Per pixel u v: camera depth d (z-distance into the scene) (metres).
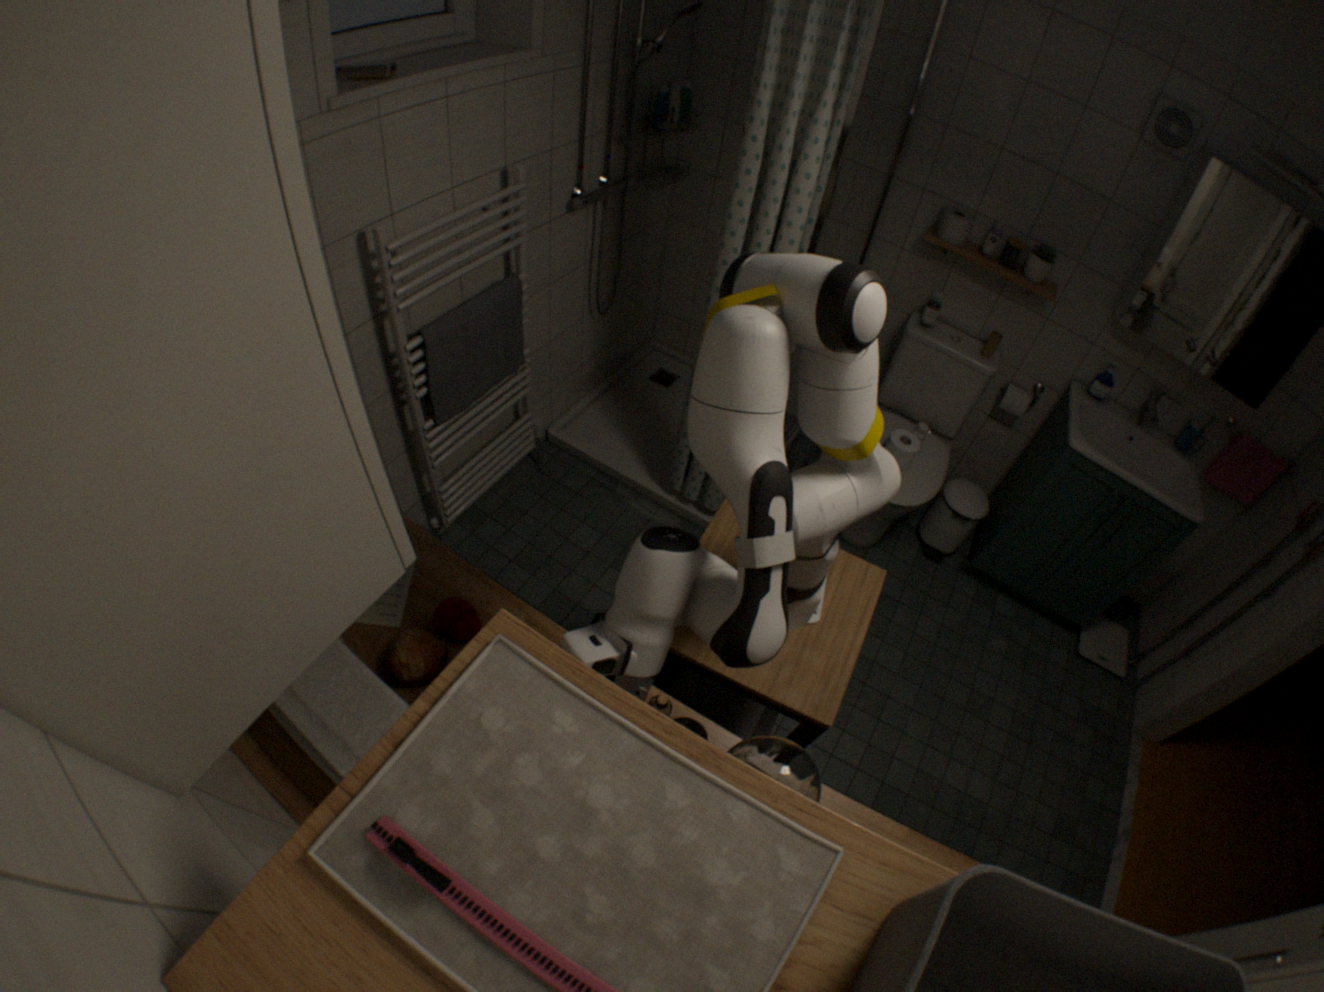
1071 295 1.769
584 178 1.865
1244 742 1.788
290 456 0.409
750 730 1.564
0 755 0.190
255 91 0.248
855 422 0.774
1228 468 1.643
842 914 0.245
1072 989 0.204
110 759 0.325
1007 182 1.673
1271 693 1.957
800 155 1.262
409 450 1.787
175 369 0.290
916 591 2.232
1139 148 1.345
